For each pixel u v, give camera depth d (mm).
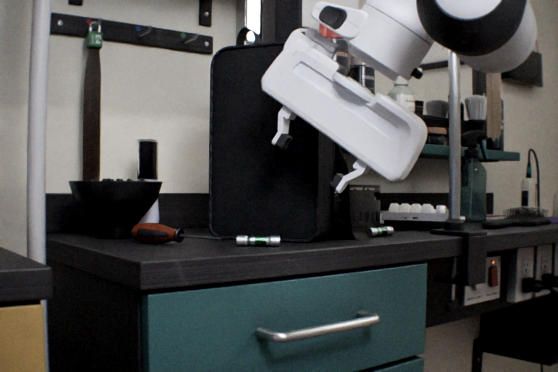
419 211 1046
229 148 842
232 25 1131
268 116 819
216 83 851
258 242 746
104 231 821
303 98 698
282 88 707
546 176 1870
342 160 855
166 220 1032
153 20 1030
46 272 533
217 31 1111
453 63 945
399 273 827
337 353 758
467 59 590
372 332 796
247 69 831
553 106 1900
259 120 824
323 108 690
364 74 1213
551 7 1903
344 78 669
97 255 679
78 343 753
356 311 777
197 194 1068
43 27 713
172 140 1059
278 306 699
